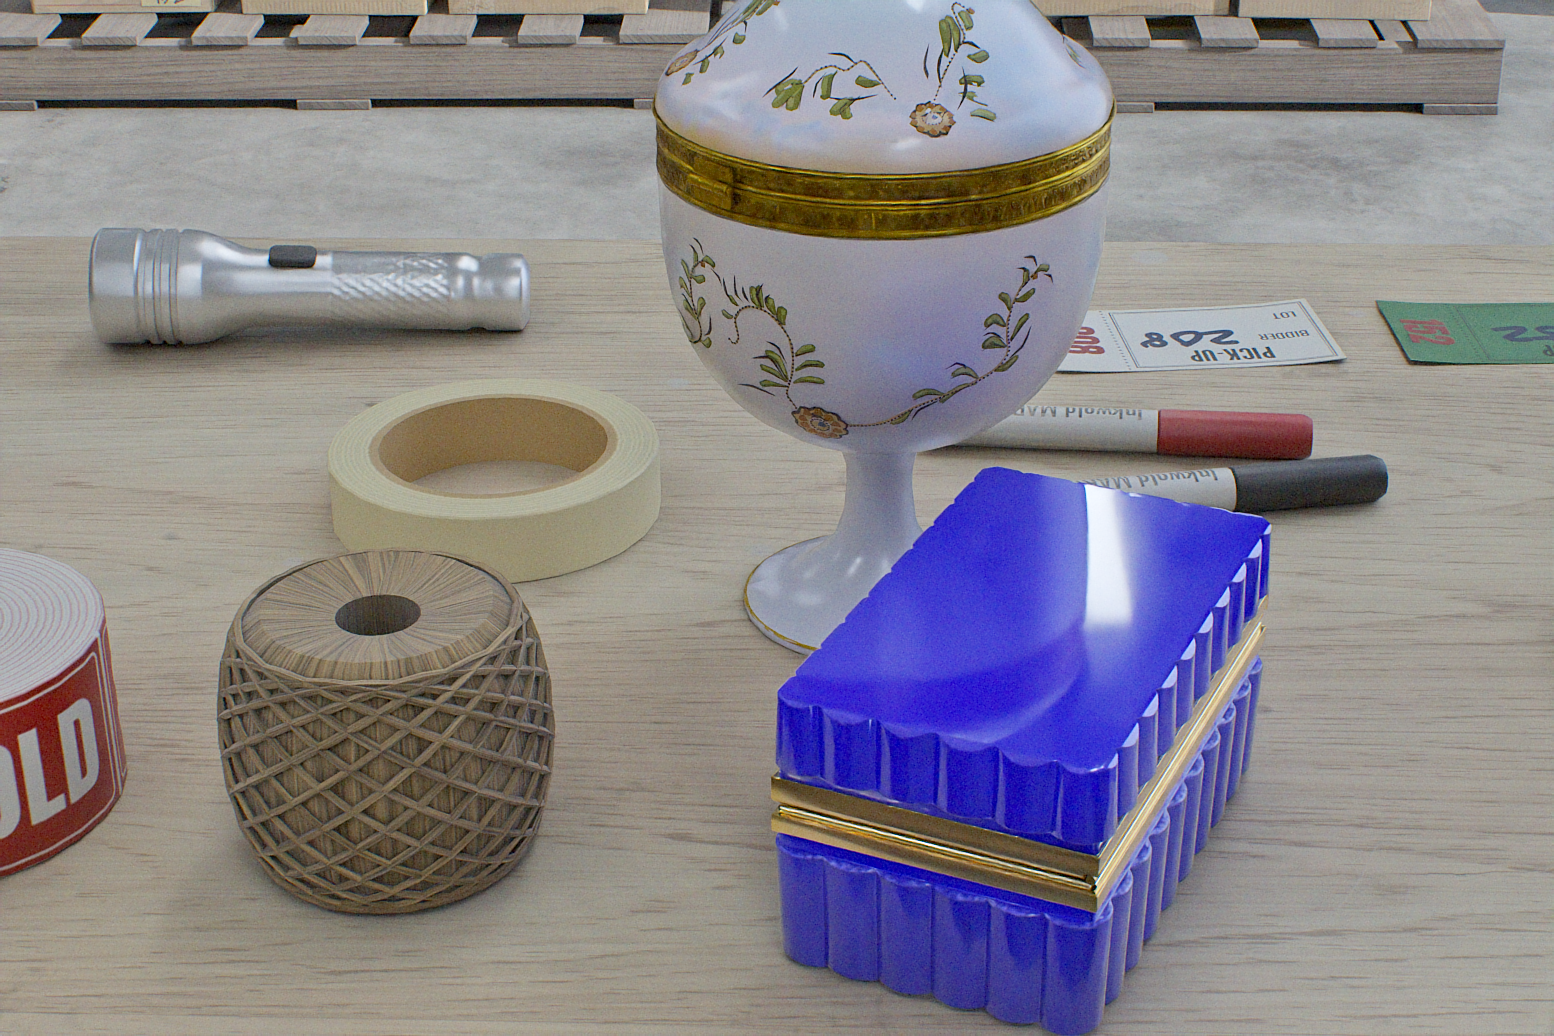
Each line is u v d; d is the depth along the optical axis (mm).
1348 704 758
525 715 664
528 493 833
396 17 4685
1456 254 1082
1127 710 609
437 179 3948
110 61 4233
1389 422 933
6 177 3974
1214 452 903
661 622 806
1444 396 953
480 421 903
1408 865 685
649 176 3952
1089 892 600
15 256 1093
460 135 4135
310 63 4228
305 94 4252
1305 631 797
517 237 3722
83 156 4059
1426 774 724
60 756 686
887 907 625
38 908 672
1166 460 907
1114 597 658
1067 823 592
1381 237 3694
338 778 640
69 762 689
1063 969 610
